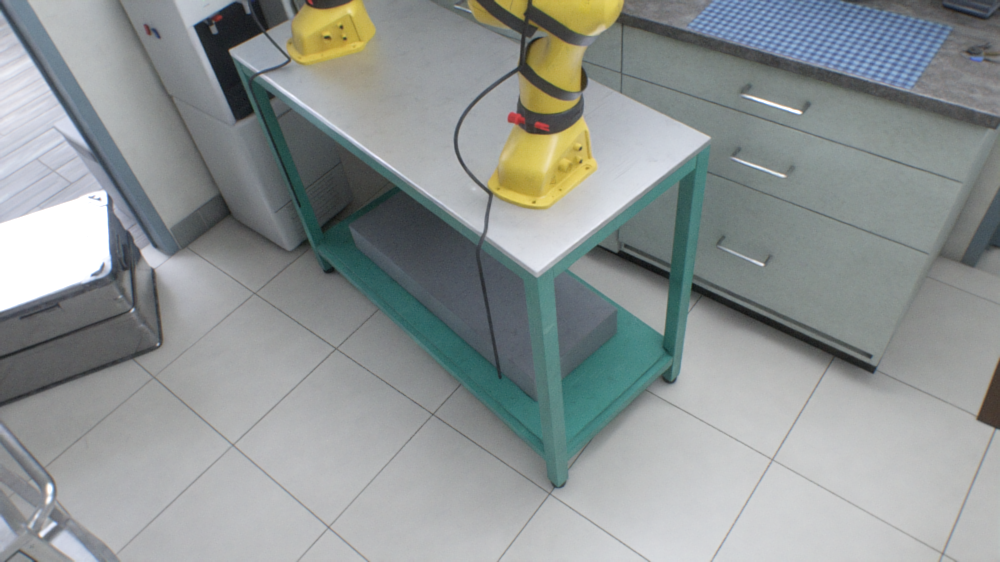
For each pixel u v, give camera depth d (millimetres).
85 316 2151
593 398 1866
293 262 2528
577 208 1347
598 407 1847
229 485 1988
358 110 1632
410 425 2048
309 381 2187
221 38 2137
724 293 2094
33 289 2071
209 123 2232
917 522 1720
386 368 2186
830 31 1505
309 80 1736
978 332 2038
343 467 1985
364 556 1816
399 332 2271
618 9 1165
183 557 1867
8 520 1077
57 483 2053
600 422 1831
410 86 1672
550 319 1374
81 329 2172
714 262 2010
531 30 1206
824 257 1755
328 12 1743
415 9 1903
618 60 1770
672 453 1904
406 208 2270
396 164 1491
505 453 1958
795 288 1879
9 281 2104
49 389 2279
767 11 1580
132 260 2347
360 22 1785
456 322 1997
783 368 2033
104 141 2254
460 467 1946
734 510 1787
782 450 1875
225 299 2448
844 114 1486
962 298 2119
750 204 1796
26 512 2004
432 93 1643
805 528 1740
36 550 1104
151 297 2423
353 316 2335
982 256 2210
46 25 1995
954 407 1900
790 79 1513
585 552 1761
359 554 1823
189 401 2188
